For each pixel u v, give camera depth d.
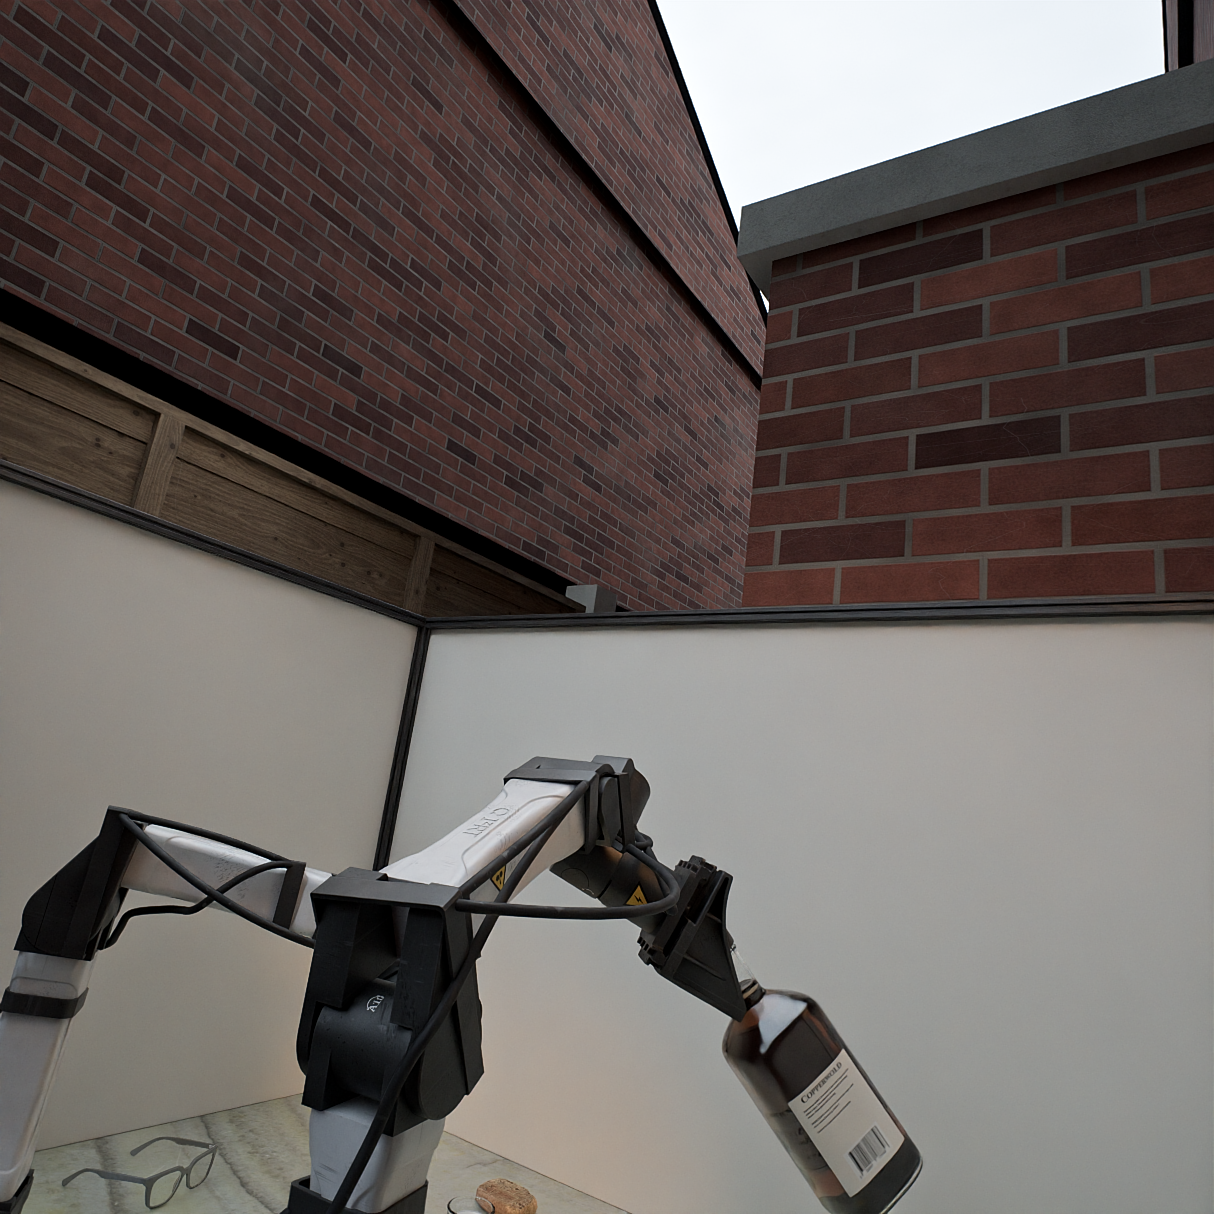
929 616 1.120
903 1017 1.018
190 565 1.272
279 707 1.394
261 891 0.790
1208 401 1.145
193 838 0.790
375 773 1.560
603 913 0.494
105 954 1.148
